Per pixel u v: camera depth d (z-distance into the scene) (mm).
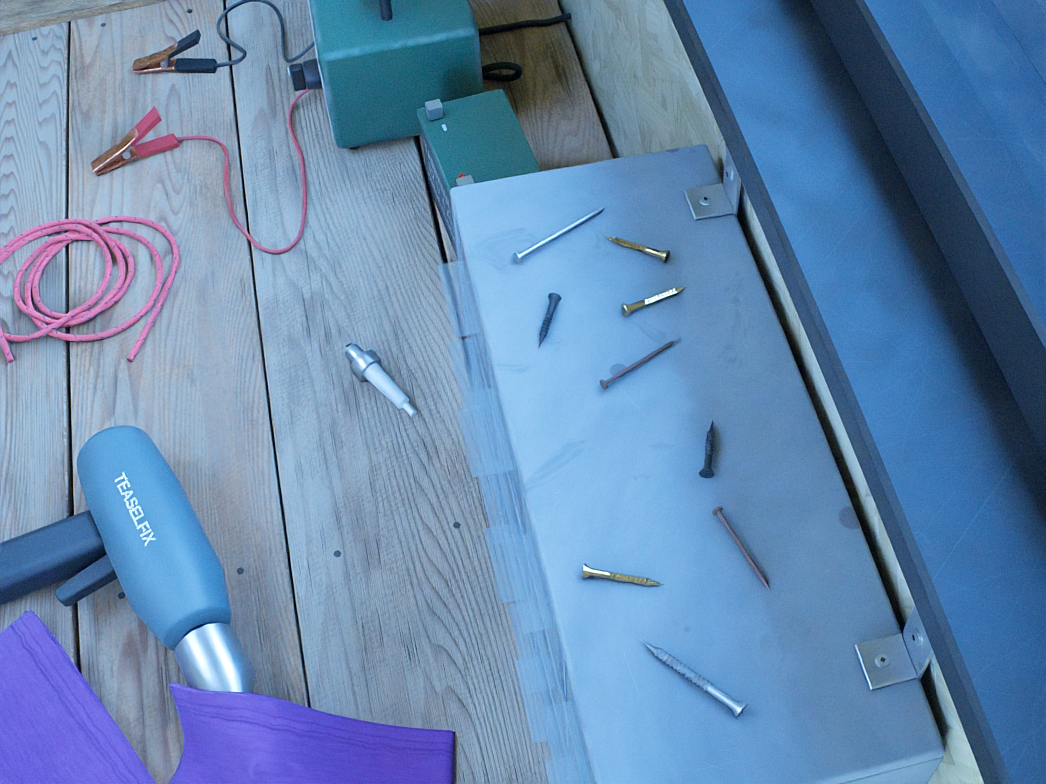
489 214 812
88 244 1131
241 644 919
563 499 700
